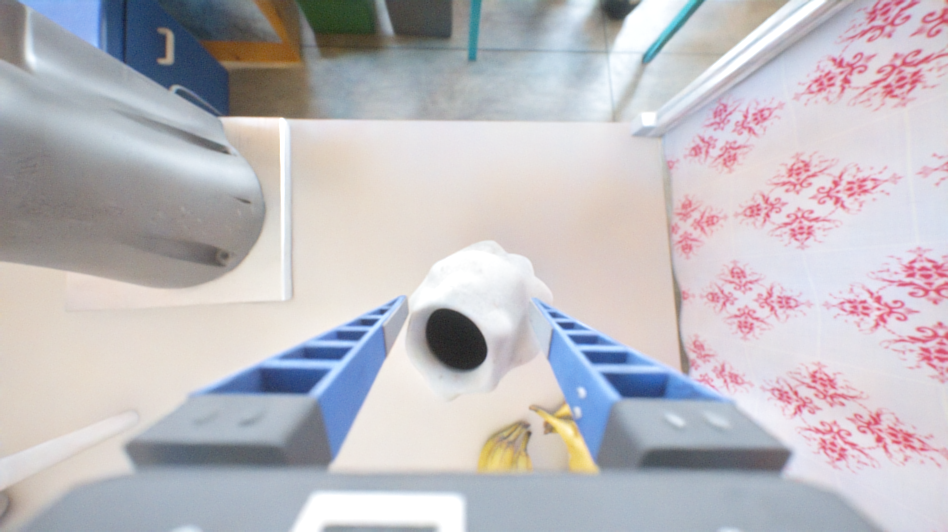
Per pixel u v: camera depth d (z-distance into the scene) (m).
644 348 0.387
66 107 0.188
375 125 0.370
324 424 0.061
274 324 0.340
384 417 0.346
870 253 0.210
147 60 0.814
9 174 0.160
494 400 0.361
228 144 0.326
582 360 0.077
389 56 1.211
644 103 1.325
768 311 0.287
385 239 0.361
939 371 0.184
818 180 0.240
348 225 0.357
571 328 0.109
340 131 0.364
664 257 0.400
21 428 0.306
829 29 0.229
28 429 0.306
